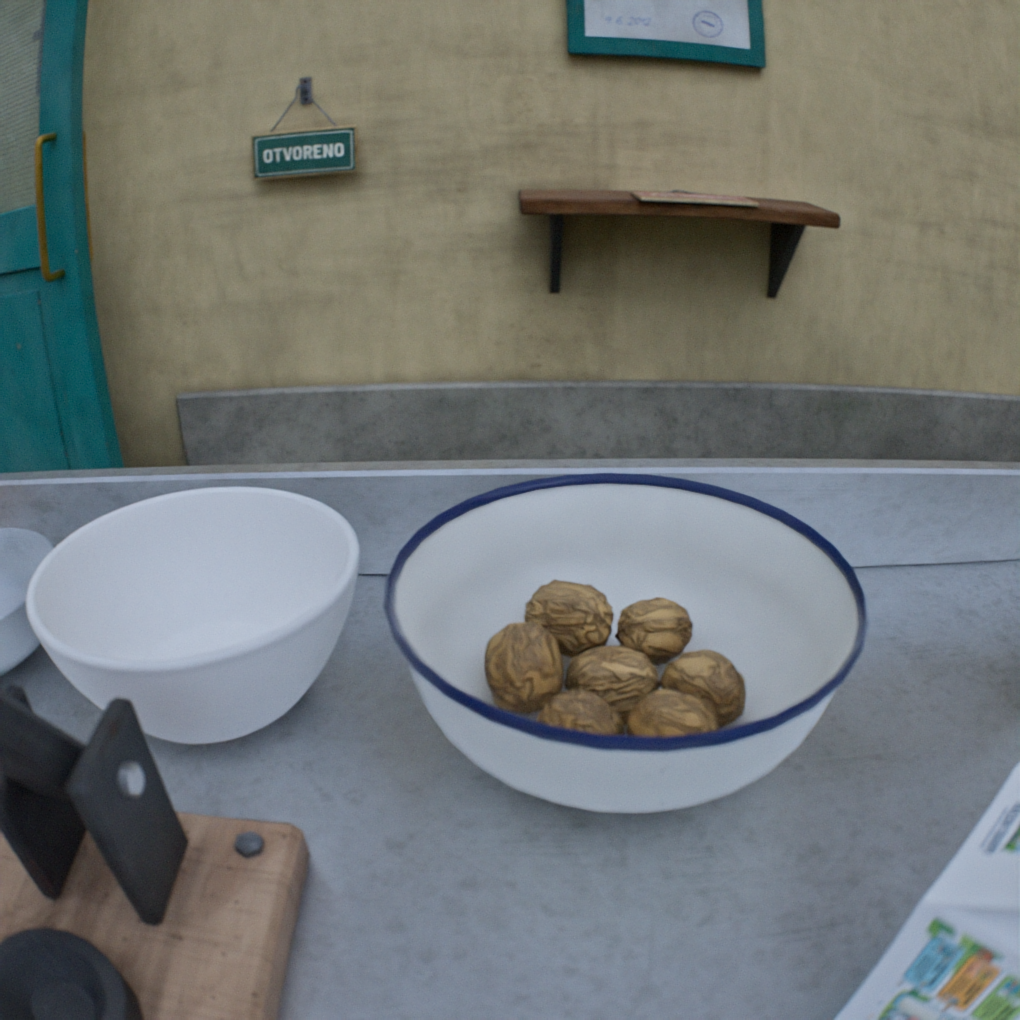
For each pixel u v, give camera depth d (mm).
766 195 1535
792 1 1318
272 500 364
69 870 220
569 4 1338
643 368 1723
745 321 1666
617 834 269
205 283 1645
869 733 304
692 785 230
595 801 238
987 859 141
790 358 1700
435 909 241
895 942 149
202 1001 182
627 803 237
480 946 228
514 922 236
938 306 1622
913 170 1478
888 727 306
